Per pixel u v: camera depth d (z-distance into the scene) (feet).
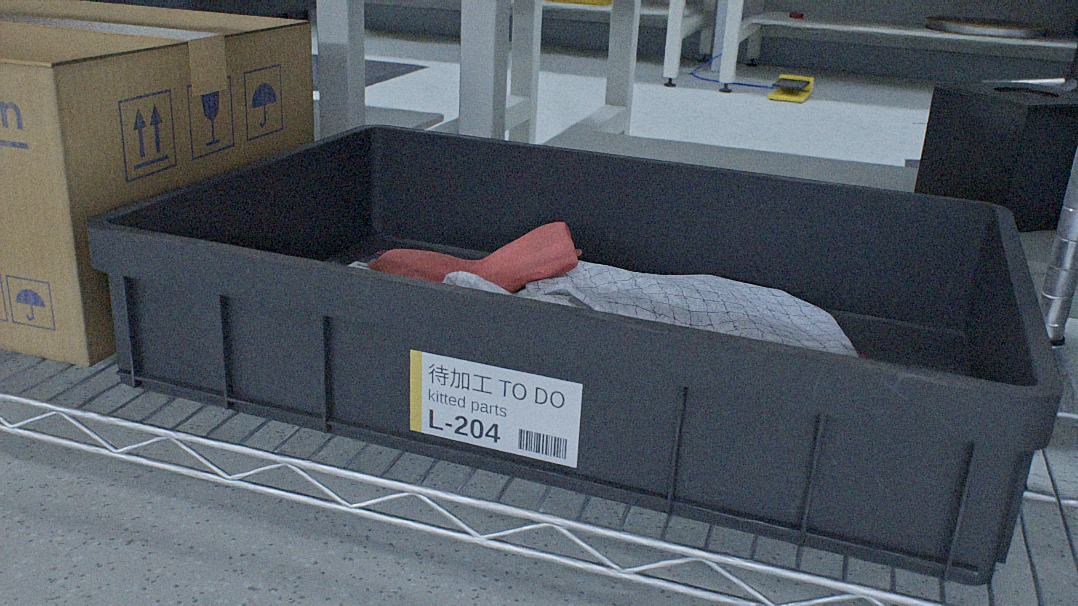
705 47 11.830
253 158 2.940
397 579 2.495
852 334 2.800
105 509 2.713
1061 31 10.895
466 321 1.902
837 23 10.526
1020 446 1.624
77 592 2.388
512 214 3.205
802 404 1.724
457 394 2.003
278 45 2.971
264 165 2.734
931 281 2.824
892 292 2.872
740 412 1.805
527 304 1.855
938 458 1.707
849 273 2.896
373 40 12.256
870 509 1.780
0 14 2.855
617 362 1.820
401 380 2.040
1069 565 2.695
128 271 2.154
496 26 3.408
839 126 8.491
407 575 2.512
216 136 2.744
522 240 2.920
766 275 2.983
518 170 3.147
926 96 10.289
